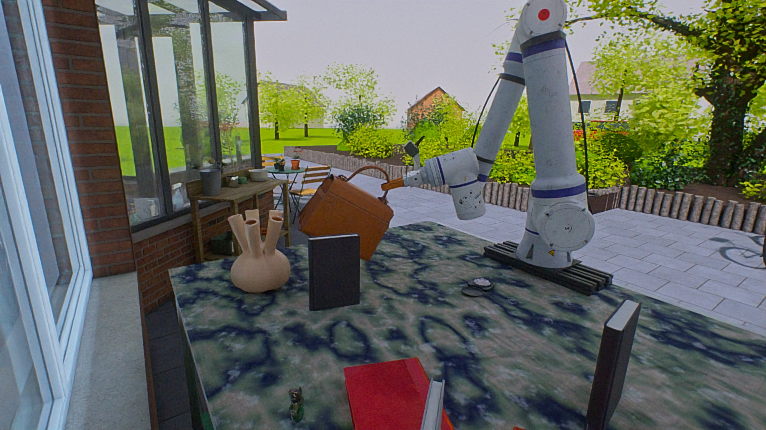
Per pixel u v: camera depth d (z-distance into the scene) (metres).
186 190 2.914
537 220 1.137
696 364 0.855
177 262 2.950
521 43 1.063
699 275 3.607
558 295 1.185
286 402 0.712
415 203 6.480
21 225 0.847
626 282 3.404
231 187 3.361
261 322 0.988
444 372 0.808
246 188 3.323
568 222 1.076
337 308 1.070
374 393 0.692
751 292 3.258
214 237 3.234
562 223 1.081
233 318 1.004
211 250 3.381
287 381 0.768
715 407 0.725
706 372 0.828
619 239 4.694
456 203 1.213
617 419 0.689
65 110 1.617
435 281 1.267
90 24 1.602
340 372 0.800
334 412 0.690
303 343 0.900
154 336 2.409
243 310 1.047
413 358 0.797
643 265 3.832
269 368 0.807
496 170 7.417
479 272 1.353
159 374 2.056
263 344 0.892
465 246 1.633
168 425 1.719
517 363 0.844
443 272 1.345
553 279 1.275
